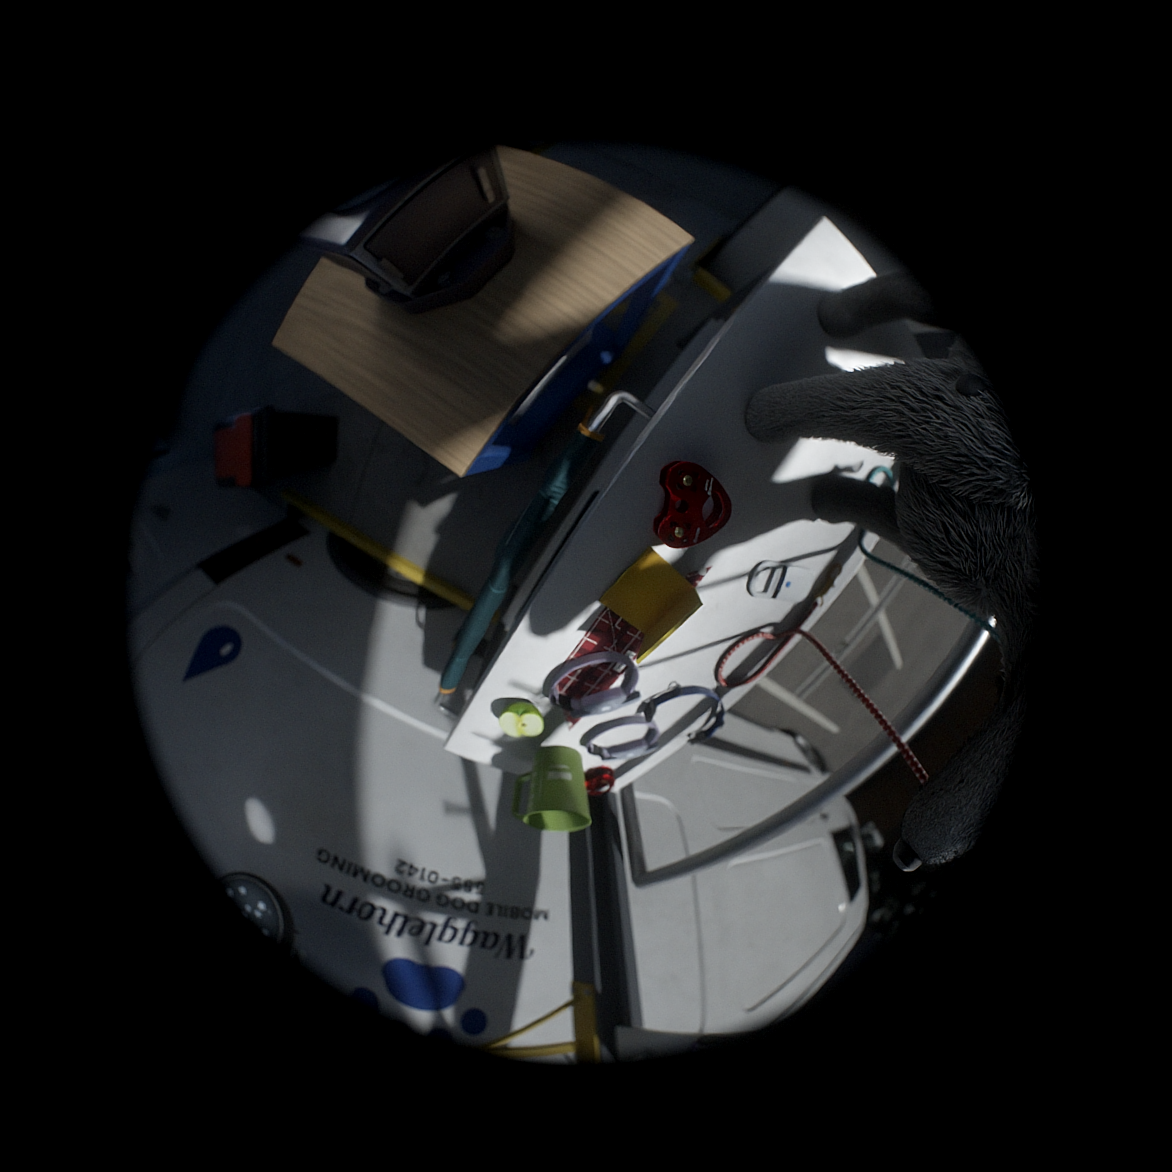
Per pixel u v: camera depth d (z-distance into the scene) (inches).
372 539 43.79
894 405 3.87
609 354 29.02
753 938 22.55
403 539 44.40
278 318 18.92
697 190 14.93
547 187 6.02
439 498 41.75
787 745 93.32
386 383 12.03
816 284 6.89
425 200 3.10
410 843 18.84
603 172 13.76
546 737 21.48
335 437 33.88
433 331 10.93
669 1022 9.38
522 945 15.55
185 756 7.34
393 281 6.33
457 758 29.80
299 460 27.14
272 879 7.56
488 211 5.57
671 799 42.15
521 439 33.50
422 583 45.99
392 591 44.15
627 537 14.23
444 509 42.66
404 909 13.47
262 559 27.56
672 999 12.70
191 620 14.12
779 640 18.08
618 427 38.33
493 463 20.67
